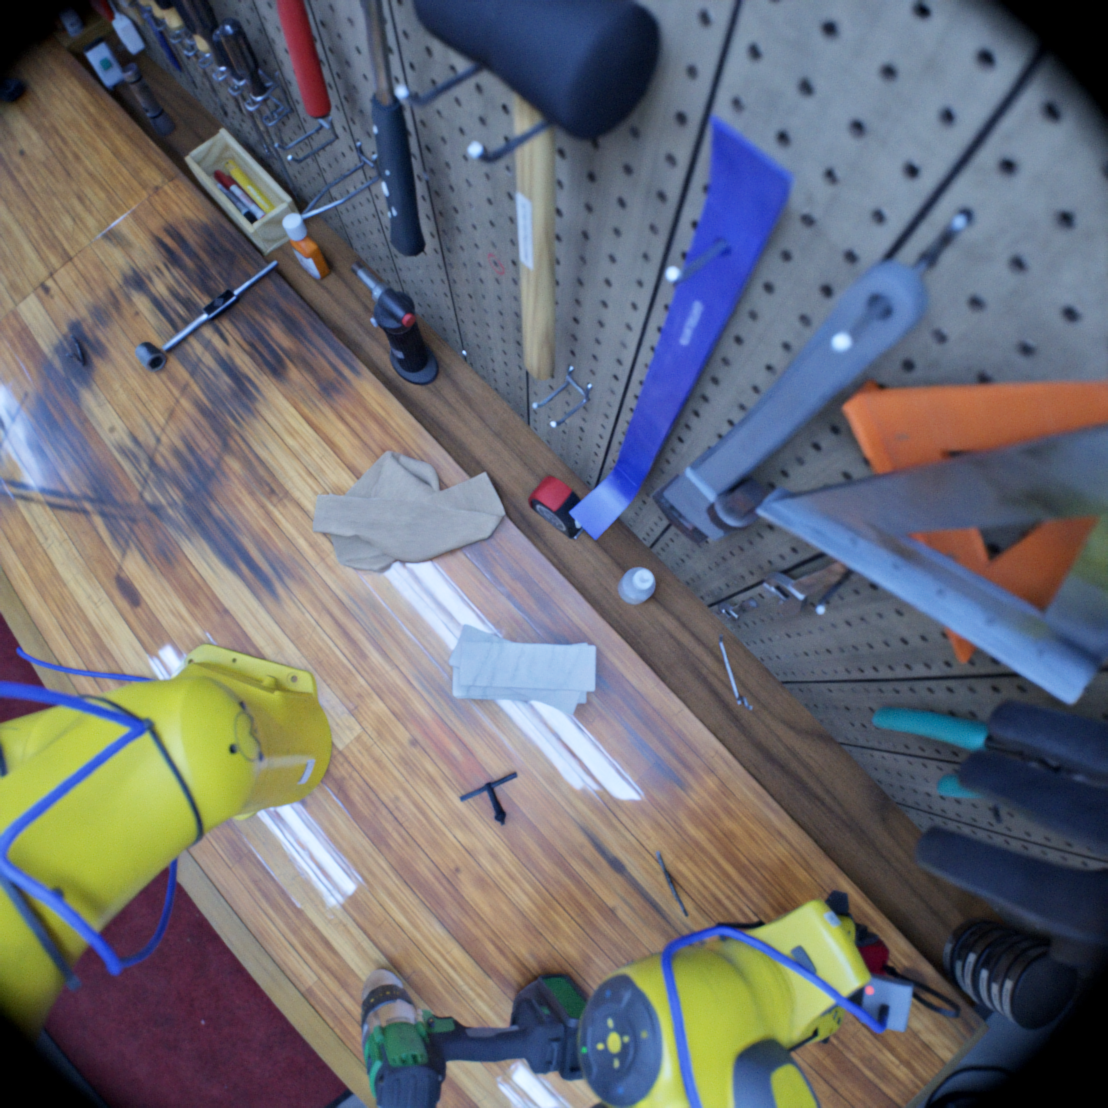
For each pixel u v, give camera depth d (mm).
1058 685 253
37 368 824
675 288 369
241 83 613
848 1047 634
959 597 280
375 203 668
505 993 653
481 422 839
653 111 279
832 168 229
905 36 170
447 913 673
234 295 832
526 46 225
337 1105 1387
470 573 758
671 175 302
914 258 229
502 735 716
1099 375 197
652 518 696
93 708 302
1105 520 187
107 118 931
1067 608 227
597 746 713
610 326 464
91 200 890
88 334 835
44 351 830
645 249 364
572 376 589
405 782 704
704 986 349
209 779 357
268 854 685
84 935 255
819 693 666
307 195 861
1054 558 248
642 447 536
